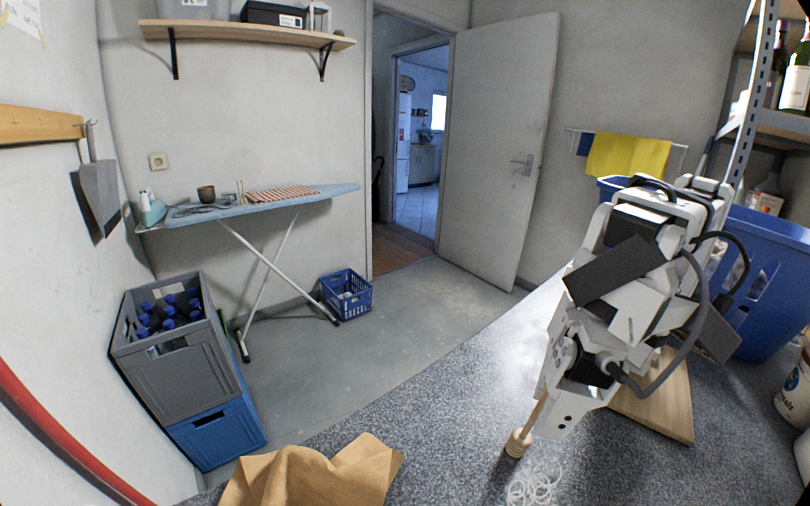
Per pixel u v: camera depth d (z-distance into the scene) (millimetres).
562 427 159
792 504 109
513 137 1739
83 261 524
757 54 367
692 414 235
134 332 705
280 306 1772
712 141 934
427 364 1439
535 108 1555
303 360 1425
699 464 181
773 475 141
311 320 1739
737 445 184
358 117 1641
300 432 1046
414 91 5145
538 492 192
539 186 1862
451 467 220
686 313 131
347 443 239
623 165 1262
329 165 1645
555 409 158
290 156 1472
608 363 127
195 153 1158
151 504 371
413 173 5444
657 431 226
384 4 1423
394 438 246
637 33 1092
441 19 1700
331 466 185
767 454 162
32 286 310
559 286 517
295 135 1444
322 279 1883
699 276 98
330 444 237
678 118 1082
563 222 1786
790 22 392
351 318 1763
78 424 320
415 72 4984
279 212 1552
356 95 1575
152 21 717
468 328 1716
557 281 535
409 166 5311
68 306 413
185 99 1040
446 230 2509
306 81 1361
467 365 336
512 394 293
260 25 967
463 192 2232
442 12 1692
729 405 232
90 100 666
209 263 1386
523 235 1878
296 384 1276
